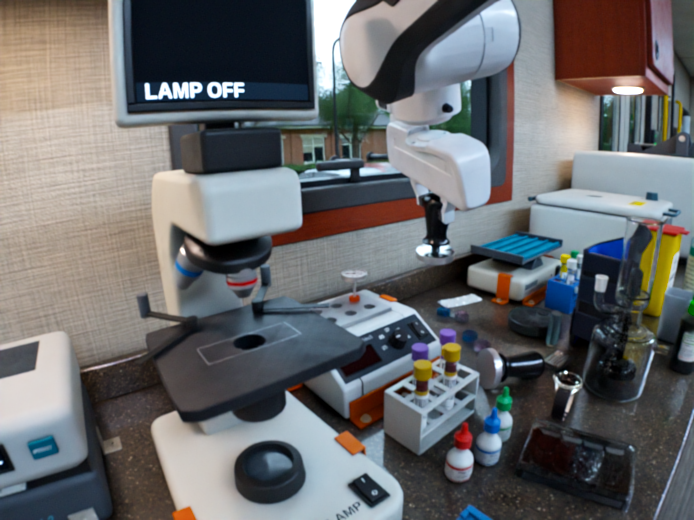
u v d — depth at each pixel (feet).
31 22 1.245
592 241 2.946
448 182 1.495
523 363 1.721
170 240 1.046
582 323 1.940
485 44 1.020
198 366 0.853
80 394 1.226
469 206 1.438
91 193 1.569
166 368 0.842
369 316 1.915
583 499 1.064
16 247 1.406
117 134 1.585
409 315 1.962
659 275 2.192
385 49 0.934
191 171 0.810
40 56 1.306
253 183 0.758
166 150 1.738
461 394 1.623
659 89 3.650
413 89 1.060
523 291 2.632
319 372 0.864
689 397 1.439
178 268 0.947
